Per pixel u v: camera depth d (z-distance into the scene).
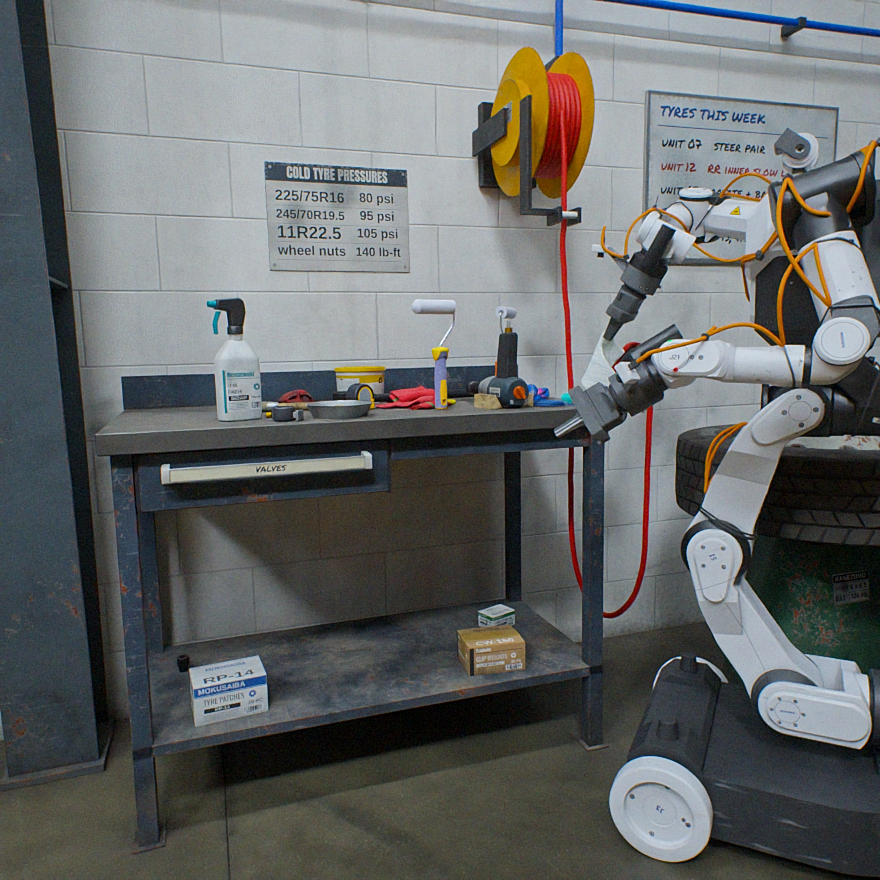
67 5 1.857
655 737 1.559
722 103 2.474
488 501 2.394
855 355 1.168
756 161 2.545
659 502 2.609
